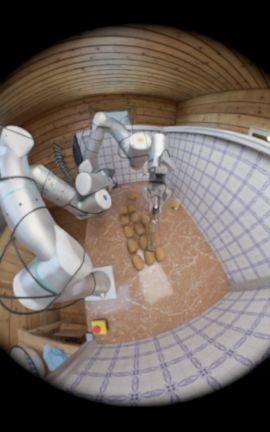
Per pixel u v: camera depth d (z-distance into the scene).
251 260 0.249
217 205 0.466
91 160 0.576
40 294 0.087
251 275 0.231
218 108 0.454
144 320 0.292
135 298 0.375
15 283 0.067
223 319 0.157
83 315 0.659
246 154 0.211
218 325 0.143
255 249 0.235
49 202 1.759
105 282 0.380
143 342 0.196
